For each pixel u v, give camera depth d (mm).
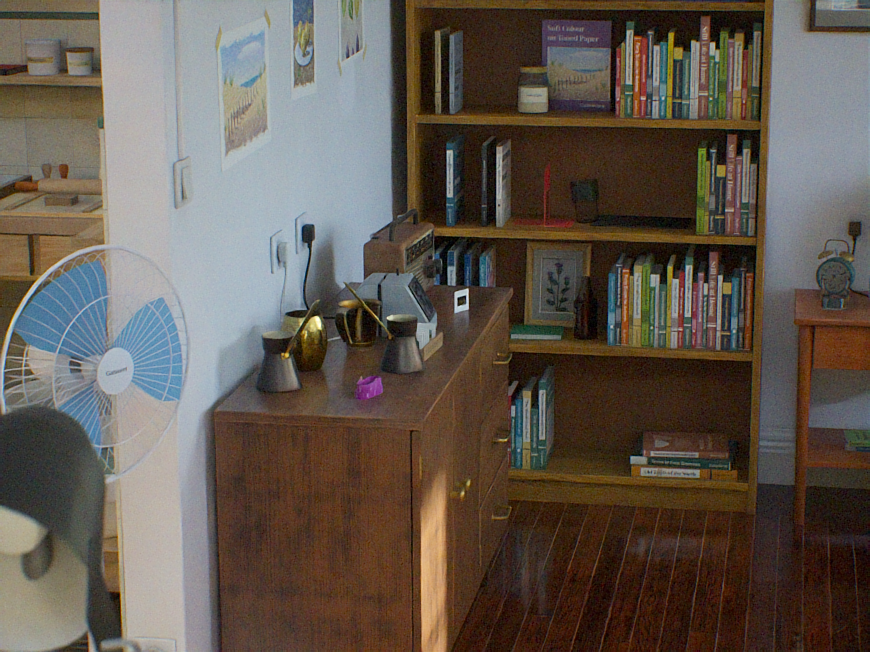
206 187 3839
